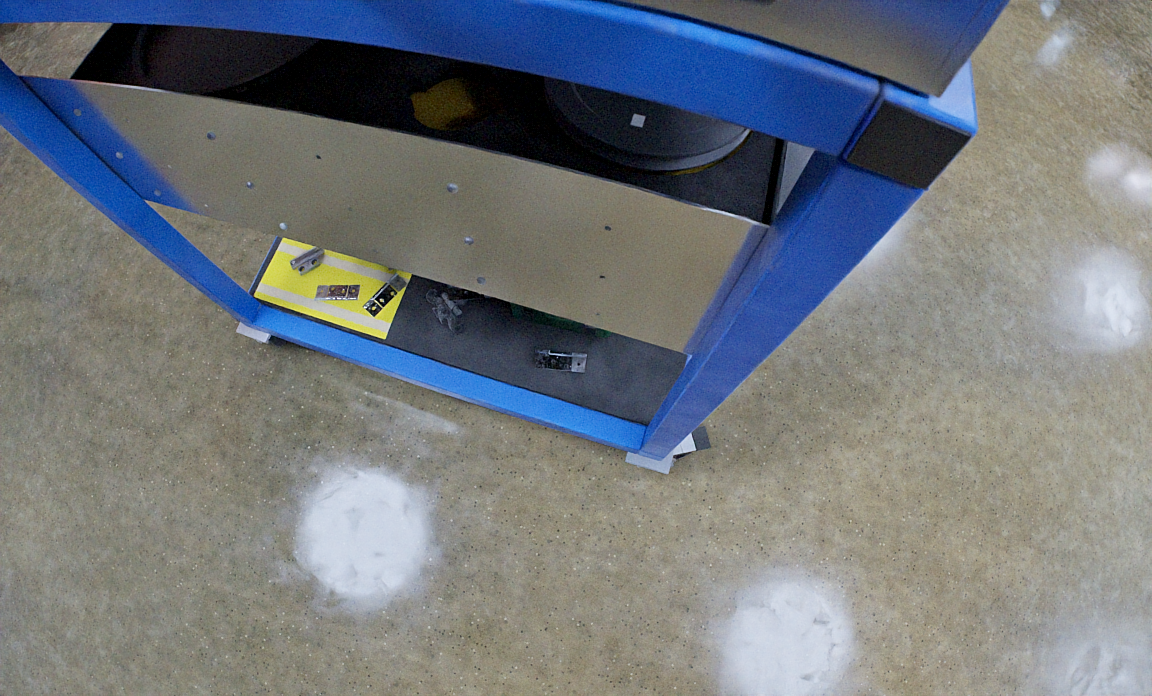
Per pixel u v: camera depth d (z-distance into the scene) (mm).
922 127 169
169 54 457
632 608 917
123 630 873
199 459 985
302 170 421
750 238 334
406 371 871
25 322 1074
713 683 875
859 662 880
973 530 949
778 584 927
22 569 895
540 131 390
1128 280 1131
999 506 962
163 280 1106
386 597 917
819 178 225
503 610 914
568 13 178
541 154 384
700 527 960
